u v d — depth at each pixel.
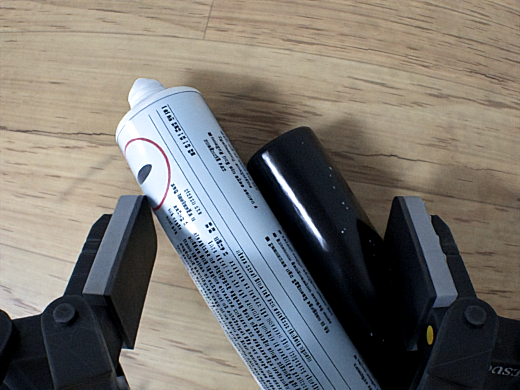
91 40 0.147
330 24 0.146
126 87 0.144
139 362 0.131
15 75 0.146
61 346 0.073
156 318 0.133
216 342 0.131
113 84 0.144
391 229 0.117
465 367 0.069
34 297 0.134
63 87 0.144
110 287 0.087
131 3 0.148
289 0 0.147
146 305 0.133
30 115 0.143
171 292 0.134
